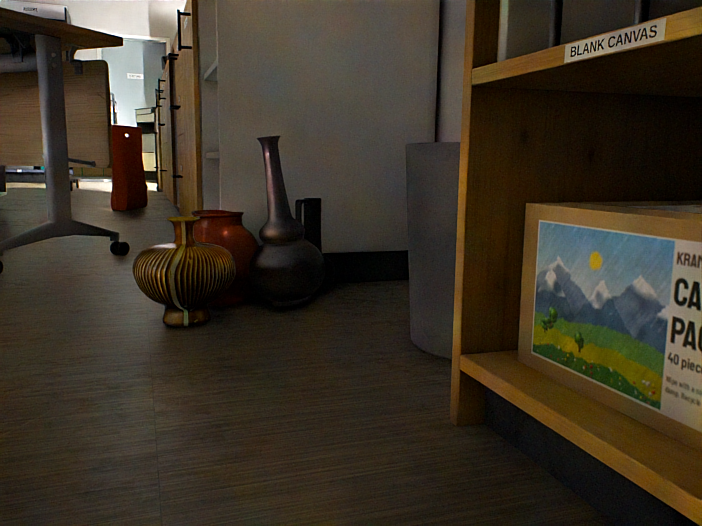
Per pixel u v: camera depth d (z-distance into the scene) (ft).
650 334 1.964
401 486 2.243
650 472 1.708
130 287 5.640
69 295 5.283
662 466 1.732
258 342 3.985
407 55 5.830
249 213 5.571
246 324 4.418
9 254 7.451
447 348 3.671
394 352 3.814
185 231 4.337
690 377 1.837
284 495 2.173
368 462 2.417
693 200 2.984
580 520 2.055
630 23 2.507
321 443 2.573
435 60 5.926
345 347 3.902
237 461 2.413
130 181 13.999
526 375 2.446
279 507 2.099
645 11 1.792
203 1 6.657
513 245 2.704
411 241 3.840
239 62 5.356
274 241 4.815
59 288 5.560
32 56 6.476
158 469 2.347
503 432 2.637
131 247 8.179
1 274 6.186
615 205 2.427
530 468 2.393
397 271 6.127
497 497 2.182
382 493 2.195
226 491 2.196
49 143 6.518
